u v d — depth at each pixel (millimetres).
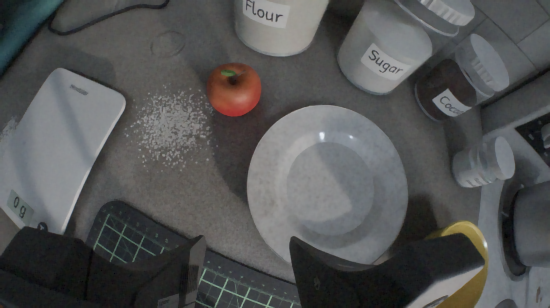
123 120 240
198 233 219
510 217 289
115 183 218
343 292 64
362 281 56
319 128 260
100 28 274
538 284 270
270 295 208
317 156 260
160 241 207
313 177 252
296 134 253
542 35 175
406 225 258
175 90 262
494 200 304
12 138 185
